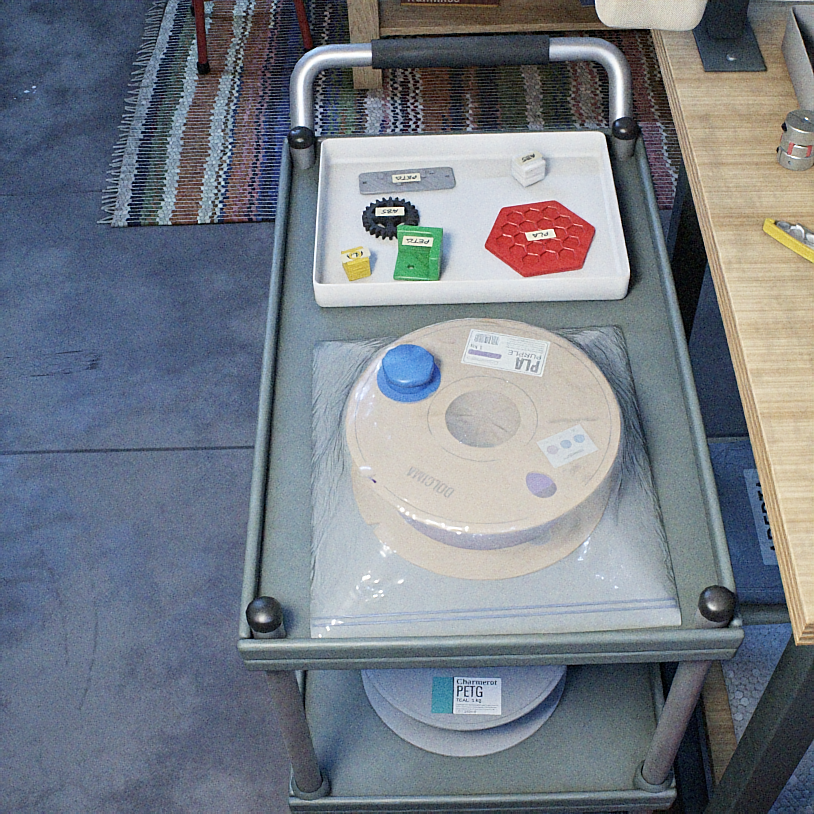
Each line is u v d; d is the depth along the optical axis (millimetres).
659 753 1003
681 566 870
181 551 1801
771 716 948
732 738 1352
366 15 2351
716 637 815
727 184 936
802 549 724
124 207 2287
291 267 1080
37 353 2066
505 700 1071
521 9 2424
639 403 967
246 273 2168
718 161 953
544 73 2505
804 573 714
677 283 1335
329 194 1136
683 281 1332
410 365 885
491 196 1125
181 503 1856
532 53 1138
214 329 2084
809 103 961
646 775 1050
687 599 853
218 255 2201
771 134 973
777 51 1046
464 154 1160
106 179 2347
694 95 1009
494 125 2399
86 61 2611
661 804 1072
